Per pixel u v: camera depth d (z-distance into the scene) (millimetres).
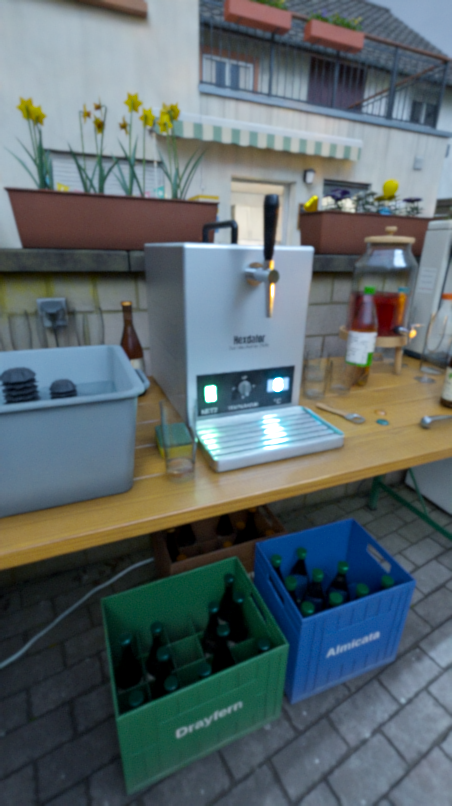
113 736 954
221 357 823
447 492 1754
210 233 1222
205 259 734
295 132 4809
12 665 1110
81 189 4422
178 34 4194
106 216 1090
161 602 1082
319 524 1712
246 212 9298
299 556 1148
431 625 1260
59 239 1071
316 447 773
